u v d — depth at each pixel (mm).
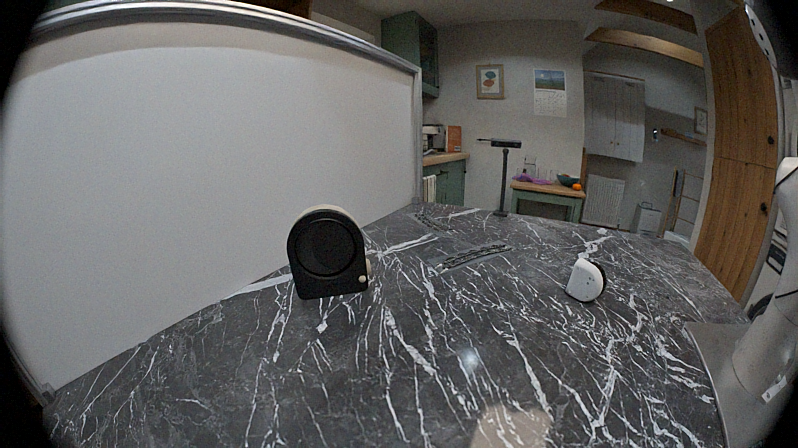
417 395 256
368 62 712
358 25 1398
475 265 578
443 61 1876
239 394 219
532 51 1472
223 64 330
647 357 221
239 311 388
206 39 274
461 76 1847
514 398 235
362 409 234
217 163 381
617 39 1239
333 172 684
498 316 396
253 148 450
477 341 344
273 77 445
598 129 1977
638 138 1732
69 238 108
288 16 391
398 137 957
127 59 147
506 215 923
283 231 560
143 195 250
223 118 370
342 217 422
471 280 515
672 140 1581
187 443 116
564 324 350
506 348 322
